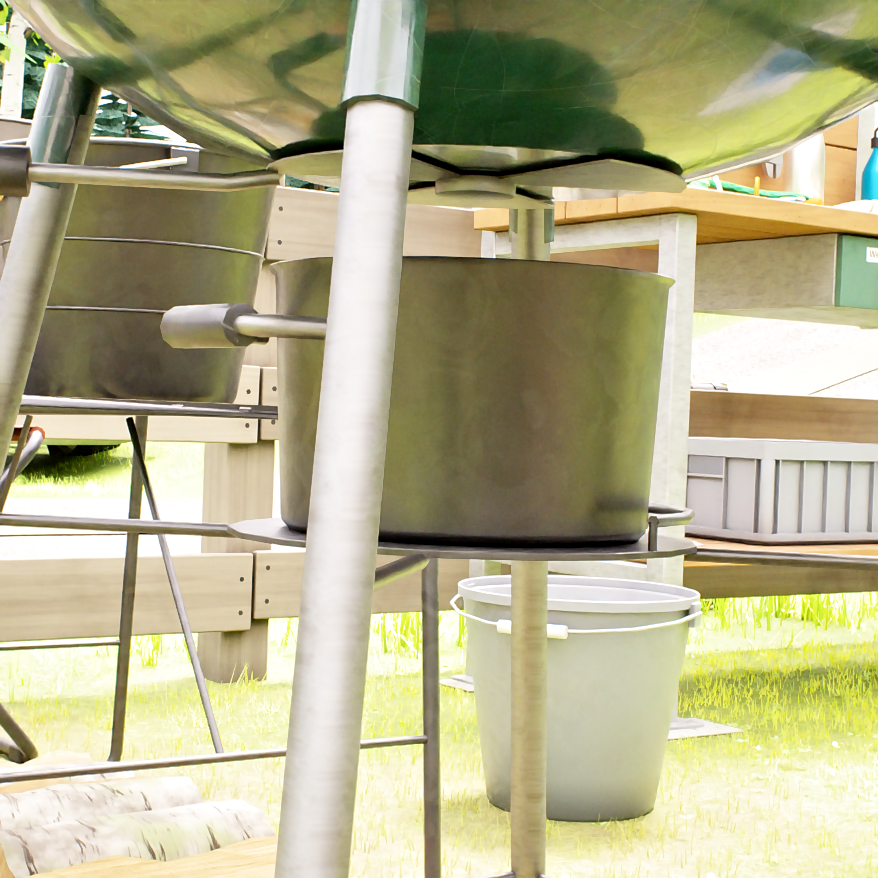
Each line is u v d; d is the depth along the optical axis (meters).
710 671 3.138
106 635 2.654
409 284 0.683
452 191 0.751
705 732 2.500
